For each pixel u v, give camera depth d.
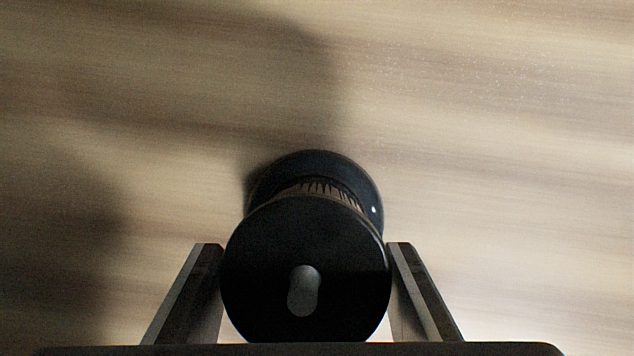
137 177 0.229
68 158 0.229
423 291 0.113
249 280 0.129
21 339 0.239
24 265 0.235
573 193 0.223
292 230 0.127
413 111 0.222
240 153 0.226
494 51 0.218
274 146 0.225
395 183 0.225
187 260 0.128
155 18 0.221
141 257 0.233
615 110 0.219
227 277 0.129
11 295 0.236
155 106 0.225
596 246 0.225
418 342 0.078
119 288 0.235
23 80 0.226
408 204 0.226
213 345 0.077
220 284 0.130
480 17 0.217
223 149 0.226
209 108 0.225
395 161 0.224
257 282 0.129
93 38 0.223
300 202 0.126
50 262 0.234
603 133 0.220
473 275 0.229
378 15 0.218
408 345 0.077
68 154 0.229
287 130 0.224
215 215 0.230
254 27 0.220
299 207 0.126
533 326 0.230
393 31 0.219
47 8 0.222
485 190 0.224
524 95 0.220
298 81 0.222
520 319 0.230
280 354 0.075
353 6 0.218
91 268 0.234
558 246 0.226
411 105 0.222
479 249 0.227
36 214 0.232
